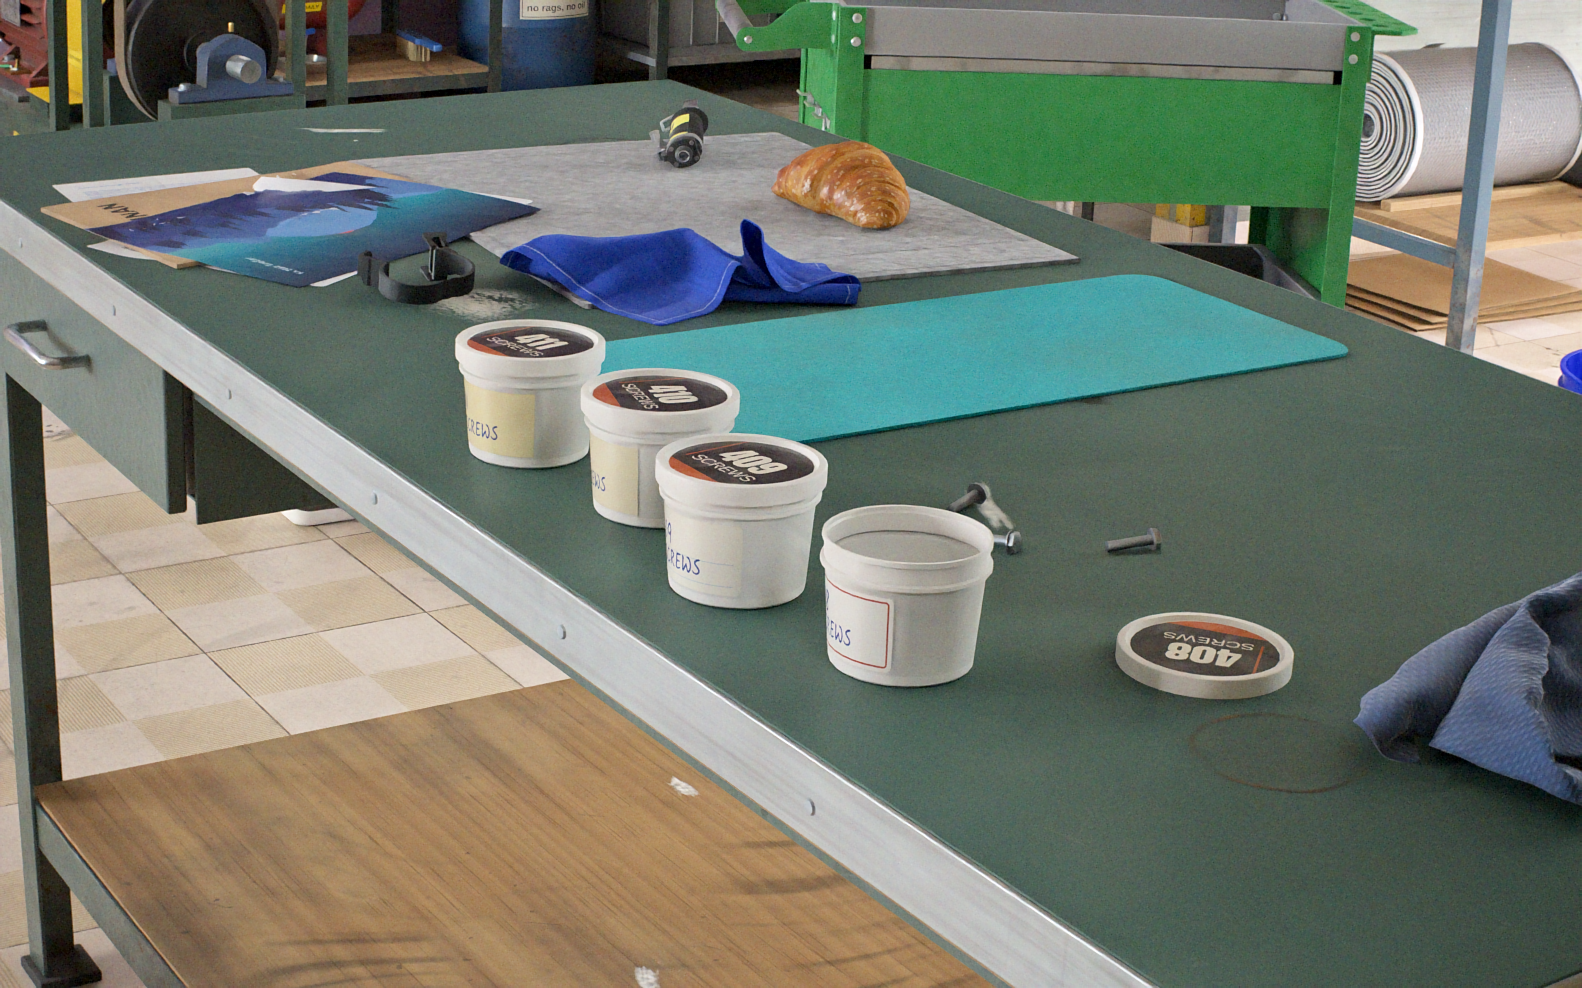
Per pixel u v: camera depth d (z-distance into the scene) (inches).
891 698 45.98
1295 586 52.03
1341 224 134.49
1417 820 42.03
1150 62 130.71
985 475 57.80
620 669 48.83
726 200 81.82
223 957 83.32
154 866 88.97
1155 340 68.61
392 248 74.75
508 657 127.61
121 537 140.93
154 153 86.31
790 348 66.37
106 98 161.94
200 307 68.33
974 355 66.48
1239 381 65.70
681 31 262.06
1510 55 197.95
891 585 45.61
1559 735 44.44
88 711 119.28
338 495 59.21
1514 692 43.66
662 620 48.99
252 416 63.15
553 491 55.61
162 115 153.52
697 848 92.28
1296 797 42.73
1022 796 42.42
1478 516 56.58
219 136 89.21
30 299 81.80
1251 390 64.99
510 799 95.34
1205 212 205.23
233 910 86.33
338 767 97.20
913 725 44.92
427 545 55.43
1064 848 40.69
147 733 117.35
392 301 69.55
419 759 98.20
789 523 49.29
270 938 84.67
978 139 131.03
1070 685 46.84
